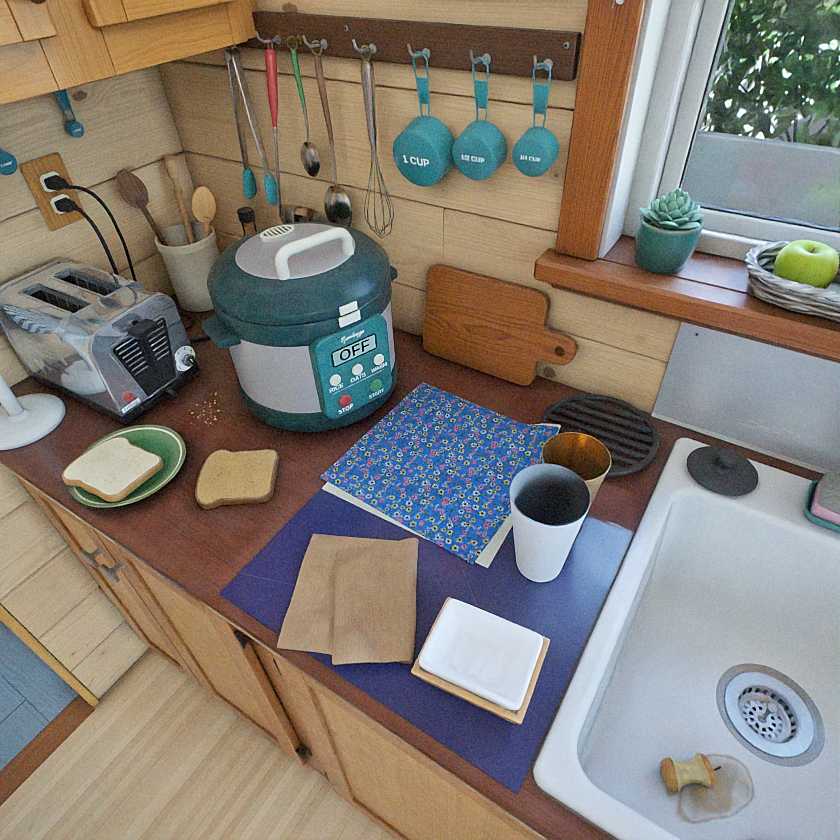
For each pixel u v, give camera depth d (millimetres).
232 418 981
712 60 742
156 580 1002
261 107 1019
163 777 1401
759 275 712
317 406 887
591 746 746
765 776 730
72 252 1081
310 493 852
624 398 967
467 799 749
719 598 893
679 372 879
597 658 647
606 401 960
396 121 891
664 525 811
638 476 854
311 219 1043
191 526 815
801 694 803
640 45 664
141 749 1449
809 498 782
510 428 935
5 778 1406
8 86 662
